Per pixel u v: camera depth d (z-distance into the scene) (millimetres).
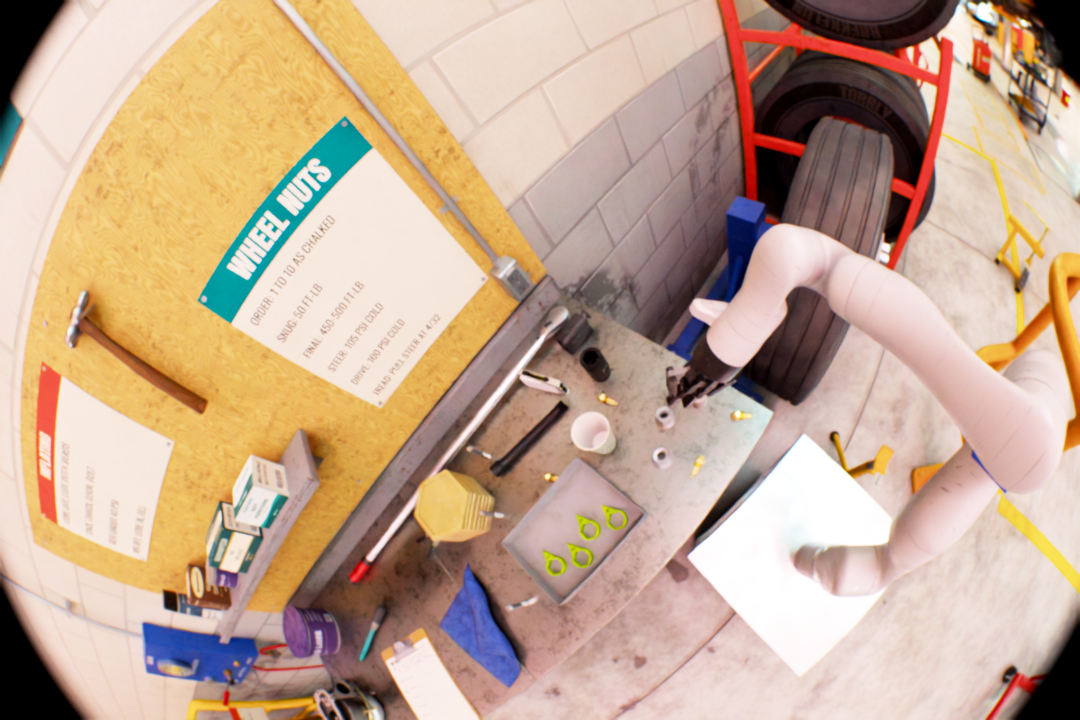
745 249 1164
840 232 567
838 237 572
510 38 555
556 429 830
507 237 811
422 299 732
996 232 878
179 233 321
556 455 797
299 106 375
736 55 1007
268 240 450
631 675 1046
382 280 646
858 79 721
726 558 656
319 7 286
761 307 353
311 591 835
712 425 676
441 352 839
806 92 967
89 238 173
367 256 600
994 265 867
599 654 1155
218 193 348
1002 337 753
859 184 519
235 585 495
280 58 302
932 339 158
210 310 415
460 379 931
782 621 511
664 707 898
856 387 1218
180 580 444
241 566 494
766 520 657
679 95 986
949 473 172
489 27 513
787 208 659
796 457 691
